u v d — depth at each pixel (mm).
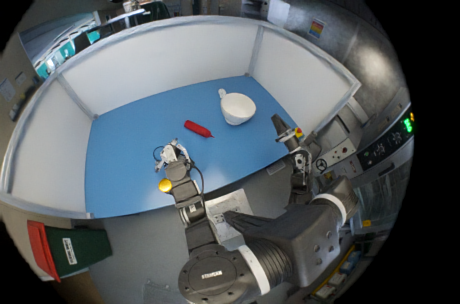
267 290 55
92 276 457
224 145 724
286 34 517
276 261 84
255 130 776
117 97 864
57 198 307
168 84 972
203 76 1024
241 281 74
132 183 606
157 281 649
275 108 889
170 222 1060
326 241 64
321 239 70
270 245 112
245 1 1164
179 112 872
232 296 55
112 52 563
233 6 1818
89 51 447
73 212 357
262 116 841
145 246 892
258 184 1245
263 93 988
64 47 3252
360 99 548
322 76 452
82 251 427
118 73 707
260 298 424
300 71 599
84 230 623
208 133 714
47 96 348
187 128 769
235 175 626
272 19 1057
